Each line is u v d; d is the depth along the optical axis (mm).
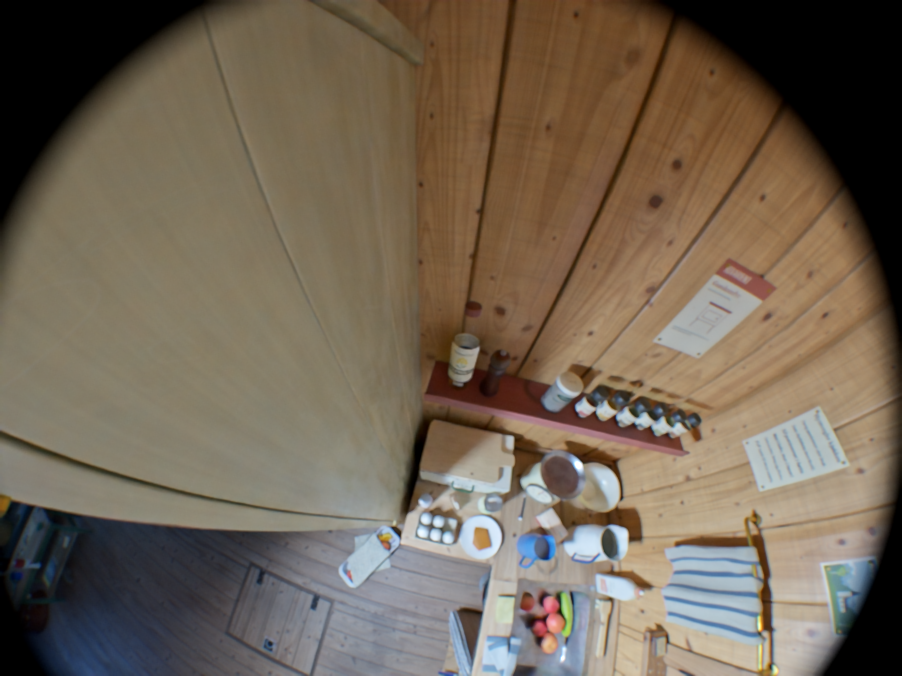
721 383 400
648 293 318
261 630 1113
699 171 147
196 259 69
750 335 279
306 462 195
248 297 102
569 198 243
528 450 1007
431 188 277
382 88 122
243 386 114
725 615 262
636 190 202
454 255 367
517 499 902
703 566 377
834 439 172
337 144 115
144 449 64
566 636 707
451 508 879
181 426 80
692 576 395
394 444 548
